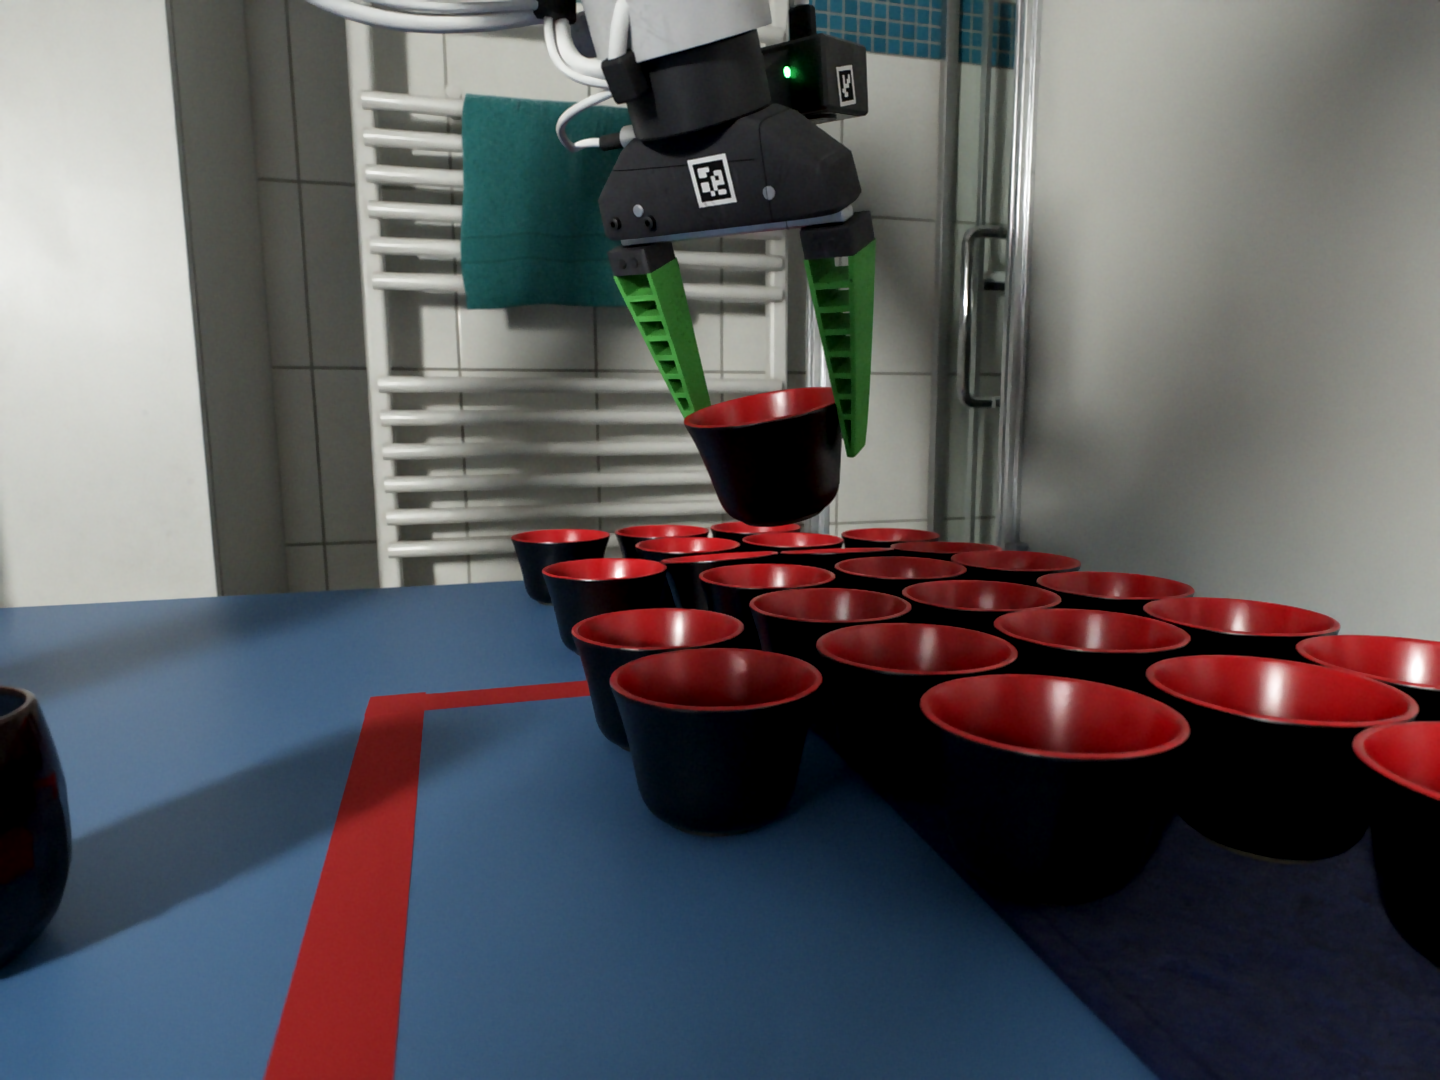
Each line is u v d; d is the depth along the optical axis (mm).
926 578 554
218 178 1015
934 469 1536
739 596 531
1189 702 316
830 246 386
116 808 380
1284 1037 232
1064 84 924
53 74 841
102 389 886
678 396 486
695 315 1407
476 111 1180
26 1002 254
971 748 281
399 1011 250
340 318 1268
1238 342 731
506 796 391
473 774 415
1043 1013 248
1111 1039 238
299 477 1282
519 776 412
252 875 324
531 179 1204
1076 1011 249
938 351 1508
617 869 328
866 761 377
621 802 384
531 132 1199
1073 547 943
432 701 520
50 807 273
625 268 452
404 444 1224
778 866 329
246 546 1065
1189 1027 236
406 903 305
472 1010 250
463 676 571
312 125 1226
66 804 286
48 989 260
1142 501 843
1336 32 638
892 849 342
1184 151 776
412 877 322
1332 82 643
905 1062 229
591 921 294
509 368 1341
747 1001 254
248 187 1160
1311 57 658
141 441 902
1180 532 800
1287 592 697
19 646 650
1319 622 447
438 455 1235
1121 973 259
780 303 1350
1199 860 324
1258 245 708
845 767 421
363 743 454
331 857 337
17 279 855
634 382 1294
